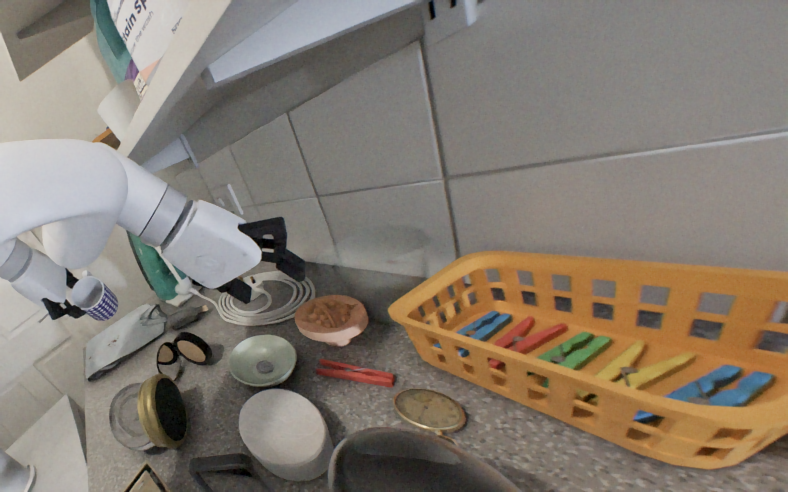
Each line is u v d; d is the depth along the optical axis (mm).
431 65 232
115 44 414
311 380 335
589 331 223
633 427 160
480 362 218
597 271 205
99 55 744
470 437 217
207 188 688
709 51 144
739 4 133
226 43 154
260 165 478
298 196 449
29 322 1238
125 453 418
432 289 271
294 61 328
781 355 160
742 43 137
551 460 186
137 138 263
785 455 145
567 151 201
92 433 505
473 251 290
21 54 574
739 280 160
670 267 178
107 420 510
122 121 329
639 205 190
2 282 1161
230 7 108
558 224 227
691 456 150
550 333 230
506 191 241
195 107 328
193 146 630
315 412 270
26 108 974
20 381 1300
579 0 164
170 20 189
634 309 199
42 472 685
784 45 131
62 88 984
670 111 162
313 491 248
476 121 230
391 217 341
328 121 333
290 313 447
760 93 141
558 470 182
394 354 302
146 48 213
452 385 250
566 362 210
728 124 151
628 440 168
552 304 238
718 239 174
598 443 181
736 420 125
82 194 181
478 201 261
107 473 408
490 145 232
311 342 380
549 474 182
